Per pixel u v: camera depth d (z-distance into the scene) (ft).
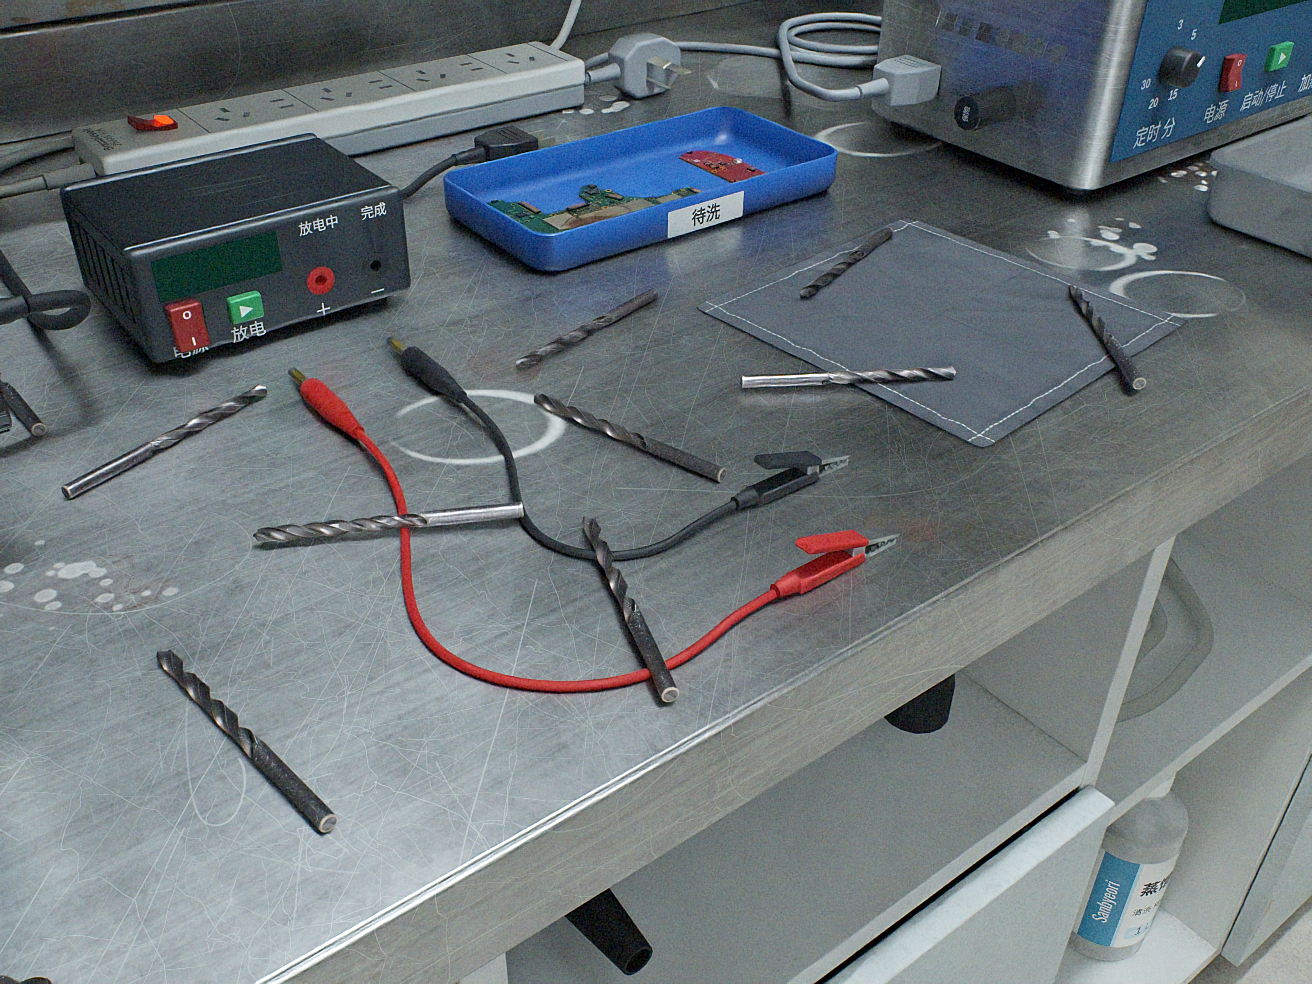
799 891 2.016
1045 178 2.297
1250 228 2.128
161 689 1.209
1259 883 3.633
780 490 1.480
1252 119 2.472
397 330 1.815
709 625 1.301
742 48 2.968
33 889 1.020
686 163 2.367
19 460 1.525
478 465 1.535
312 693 1.209
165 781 1.116
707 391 1.690
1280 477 3.096
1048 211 2.225
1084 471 1.549
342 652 1.257
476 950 1.103
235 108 2.297
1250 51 2.335
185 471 1.512
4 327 1.801
